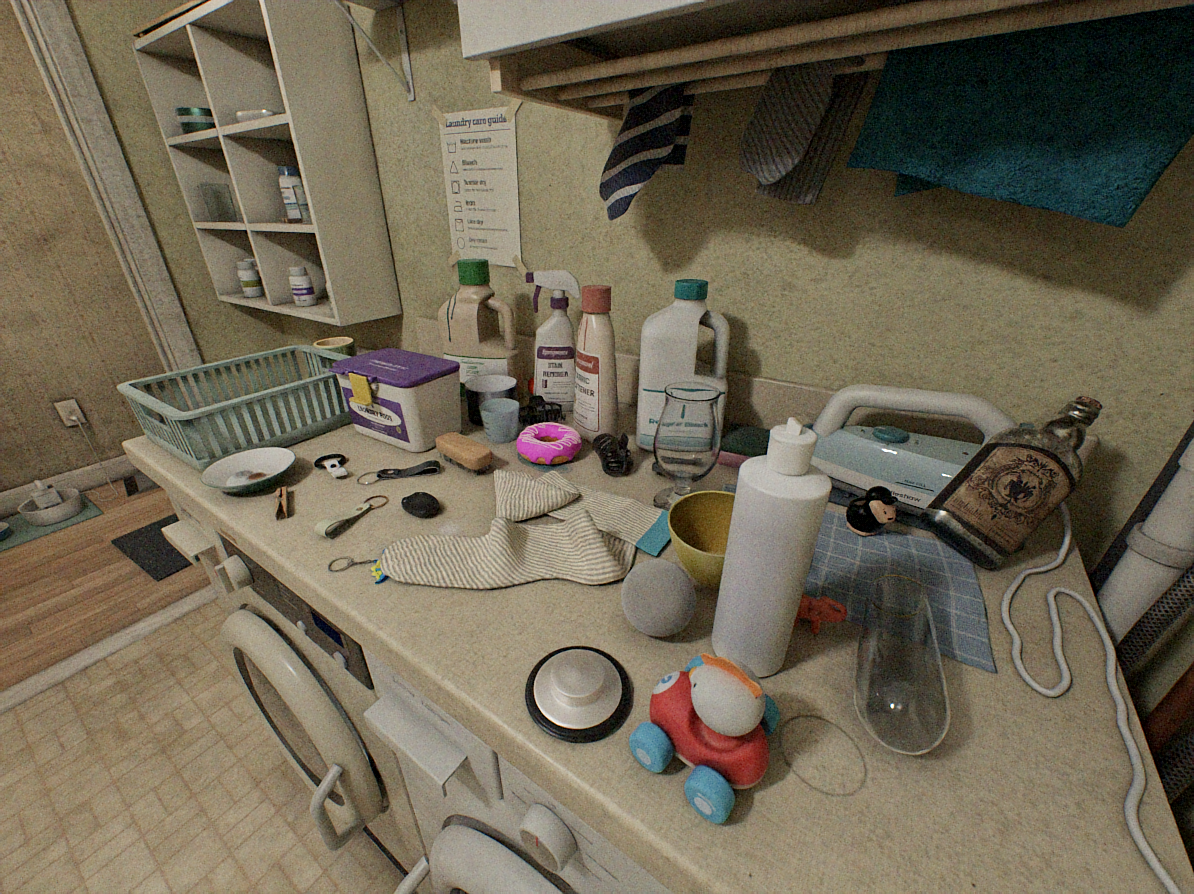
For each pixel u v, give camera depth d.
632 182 0.647
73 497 2.209
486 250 1.024
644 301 0.863
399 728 0.514
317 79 0.973
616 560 0.503
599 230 0.860
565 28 0.452
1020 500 0.489
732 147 0.692
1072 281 0.548
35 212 2.070
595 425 0.773
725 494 0.513
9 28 1.897
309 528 0.591
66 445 2.334
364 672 0.587
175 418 0.657
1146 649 0.437
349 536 0.576
